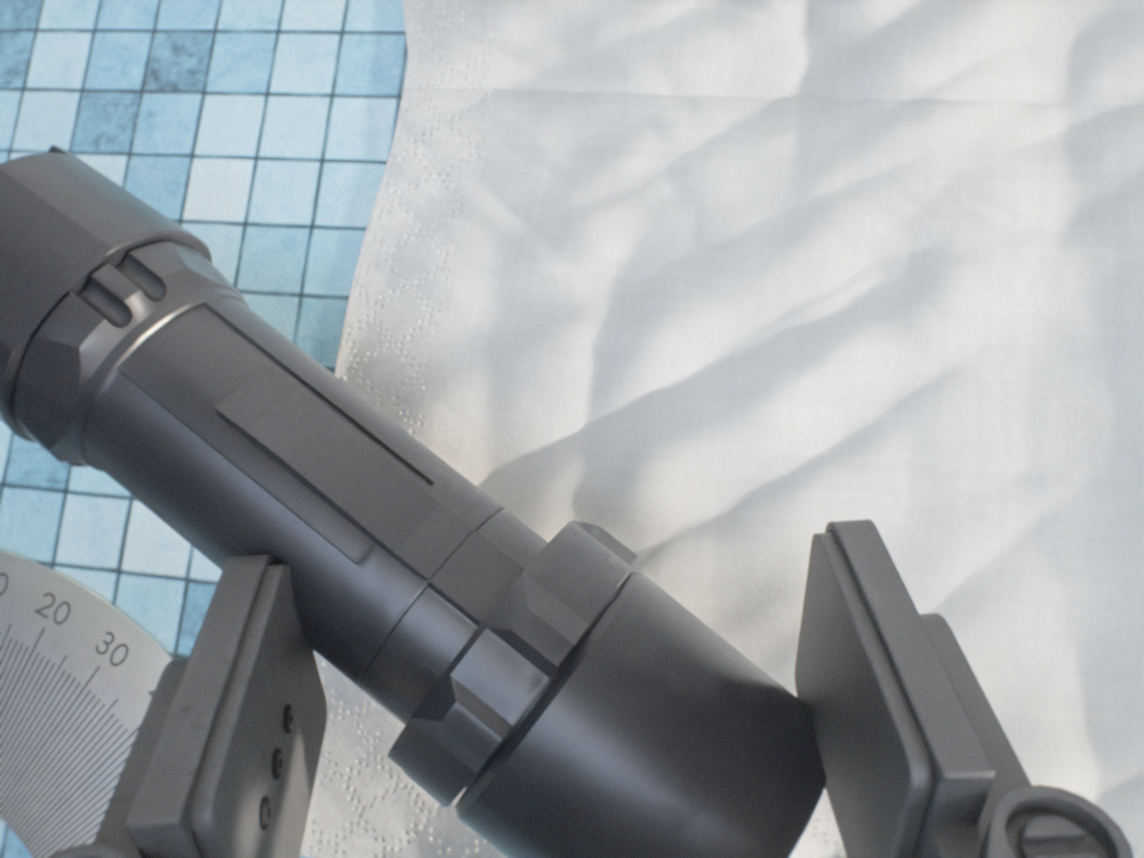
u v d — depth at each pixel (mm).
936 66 194
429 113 208
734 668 121
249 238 210
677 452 188
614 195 199
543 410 193
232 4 221
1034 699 171
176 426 122
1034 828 85
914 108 194
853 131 194
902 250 189
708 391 189
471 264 201
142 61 222
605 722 111
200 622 196
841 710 112
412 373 198
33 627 199
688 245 195
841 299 189
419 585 118
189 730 95
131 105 220
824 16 199
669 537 185
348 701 188
